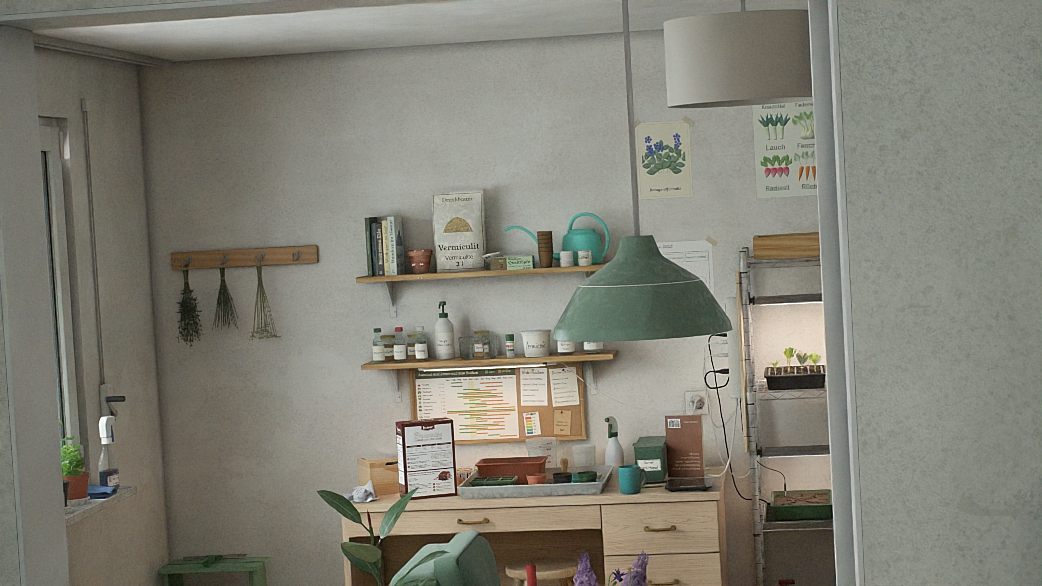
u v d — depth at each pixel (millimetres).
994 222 1881
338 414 7918
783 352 7409
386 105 7826
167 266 7978
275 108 7885
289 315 7923
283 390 7942
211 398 7983
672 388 7737
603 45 7701
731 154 7659
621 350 7755
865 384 1905
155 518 7890
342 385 7910
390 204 7845
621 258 3818
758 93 4983
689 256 7700
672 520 7100
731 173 7663
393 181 7838
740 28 4978
